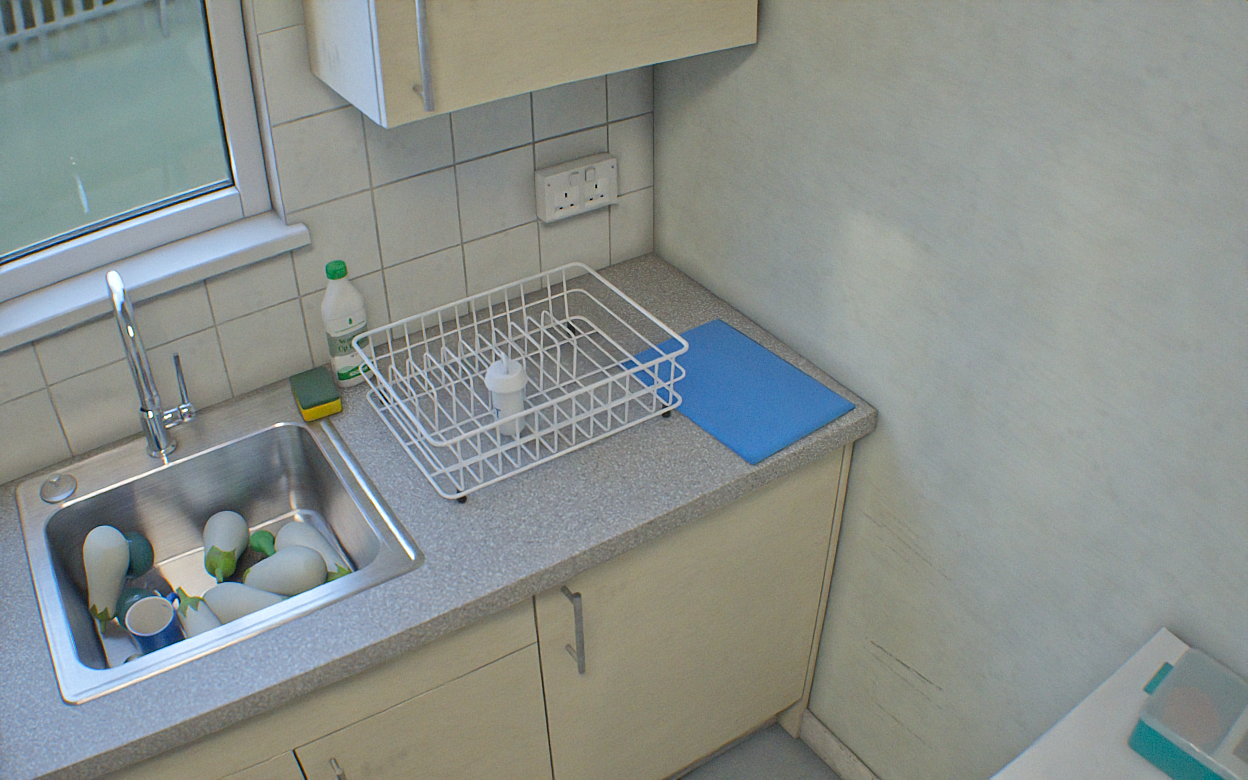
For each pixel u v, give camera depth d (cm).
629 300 168.7
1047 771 106.0
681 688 180.1
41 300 145.9
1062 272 123.8
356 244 170.5
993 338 138.2
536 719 160.9
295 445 166.1
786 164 164.3
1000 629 154.2
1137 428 120.3
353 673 127.7
